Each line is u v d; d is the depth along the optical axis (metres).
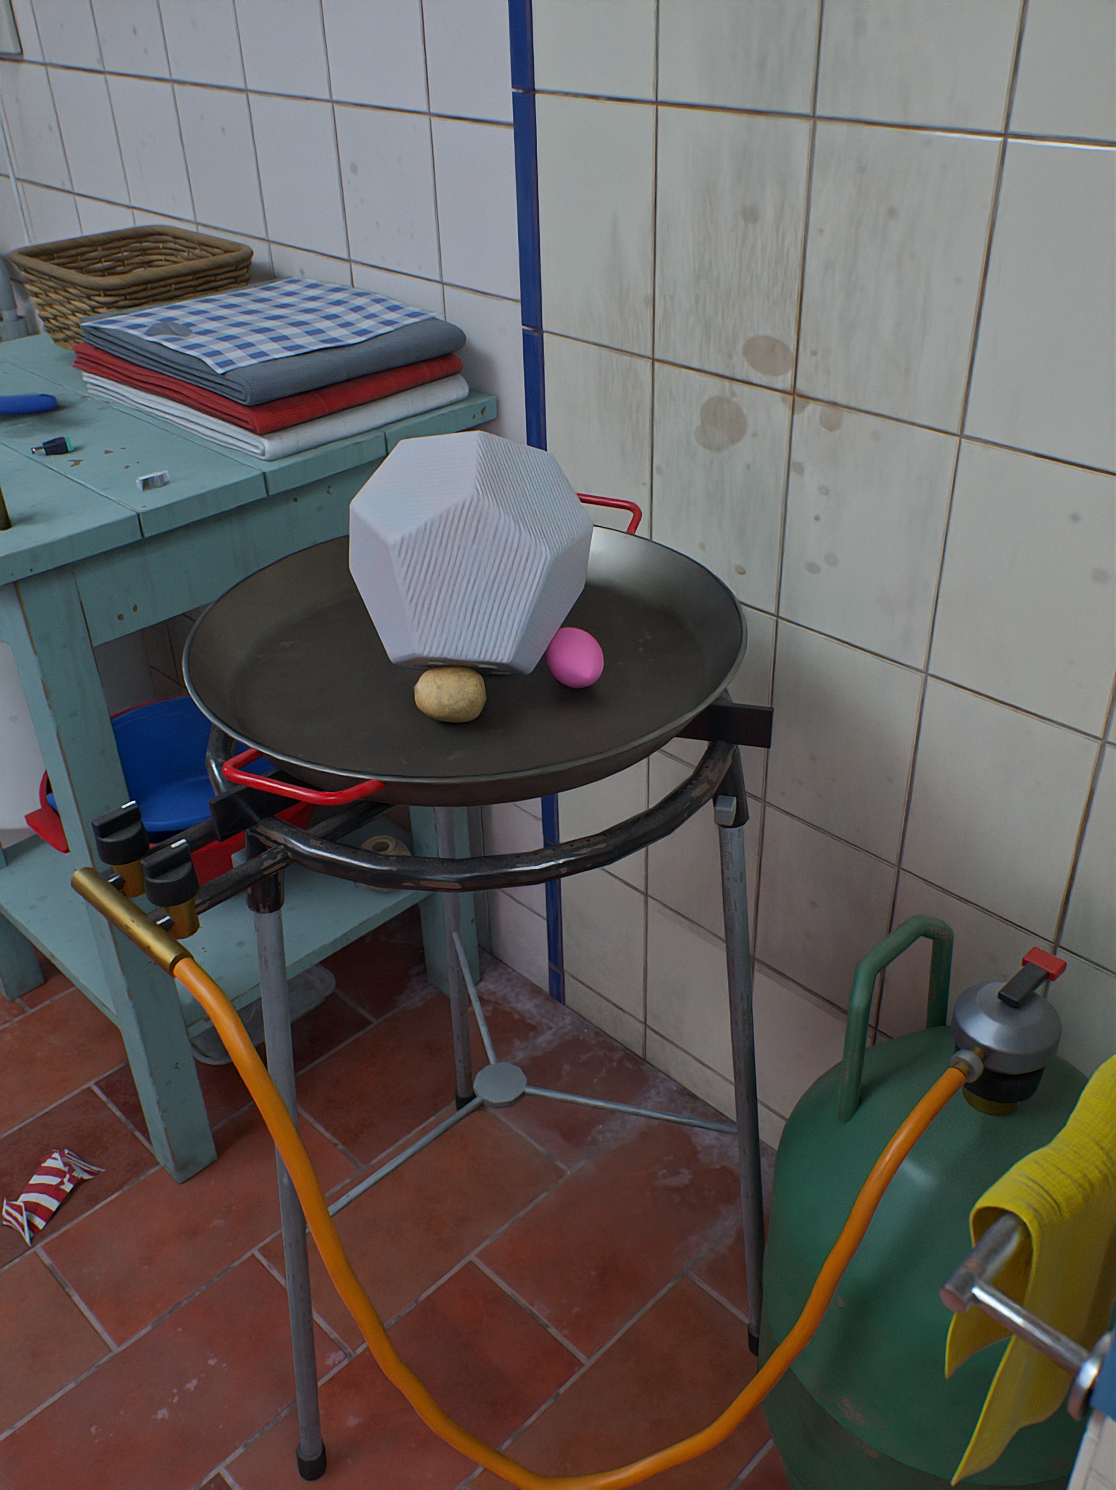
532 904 1.683
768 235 1.033
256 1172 1.515
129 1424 1.271
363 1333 0.891
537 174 1.180
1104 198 0.845
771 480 1.128
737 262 1.064
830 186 0.979
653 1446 1.237
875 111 0.931
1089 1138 0.537
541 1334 1.335
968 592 1.032
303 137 1.396
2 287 1.977
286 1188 1.042
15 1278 1.409
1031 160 0.868
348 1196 1.112
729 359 1.109
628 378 1.200
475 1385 1.292
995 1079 0.919
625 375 1.201
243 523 1.235
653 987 1.563
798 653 1.185
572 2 1.080
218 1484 1.221
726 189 1.045
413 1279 1.392
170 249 1.591
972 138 0.890
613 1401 1.274
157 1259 1.422
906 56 0.900
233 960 1.521
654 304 1.146
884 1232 0.932
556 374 1.265
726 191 1.045
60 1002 1.761
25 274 1.474
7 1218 1.453
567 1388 1.287
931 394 0.987
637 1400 1.275
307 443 1.206
